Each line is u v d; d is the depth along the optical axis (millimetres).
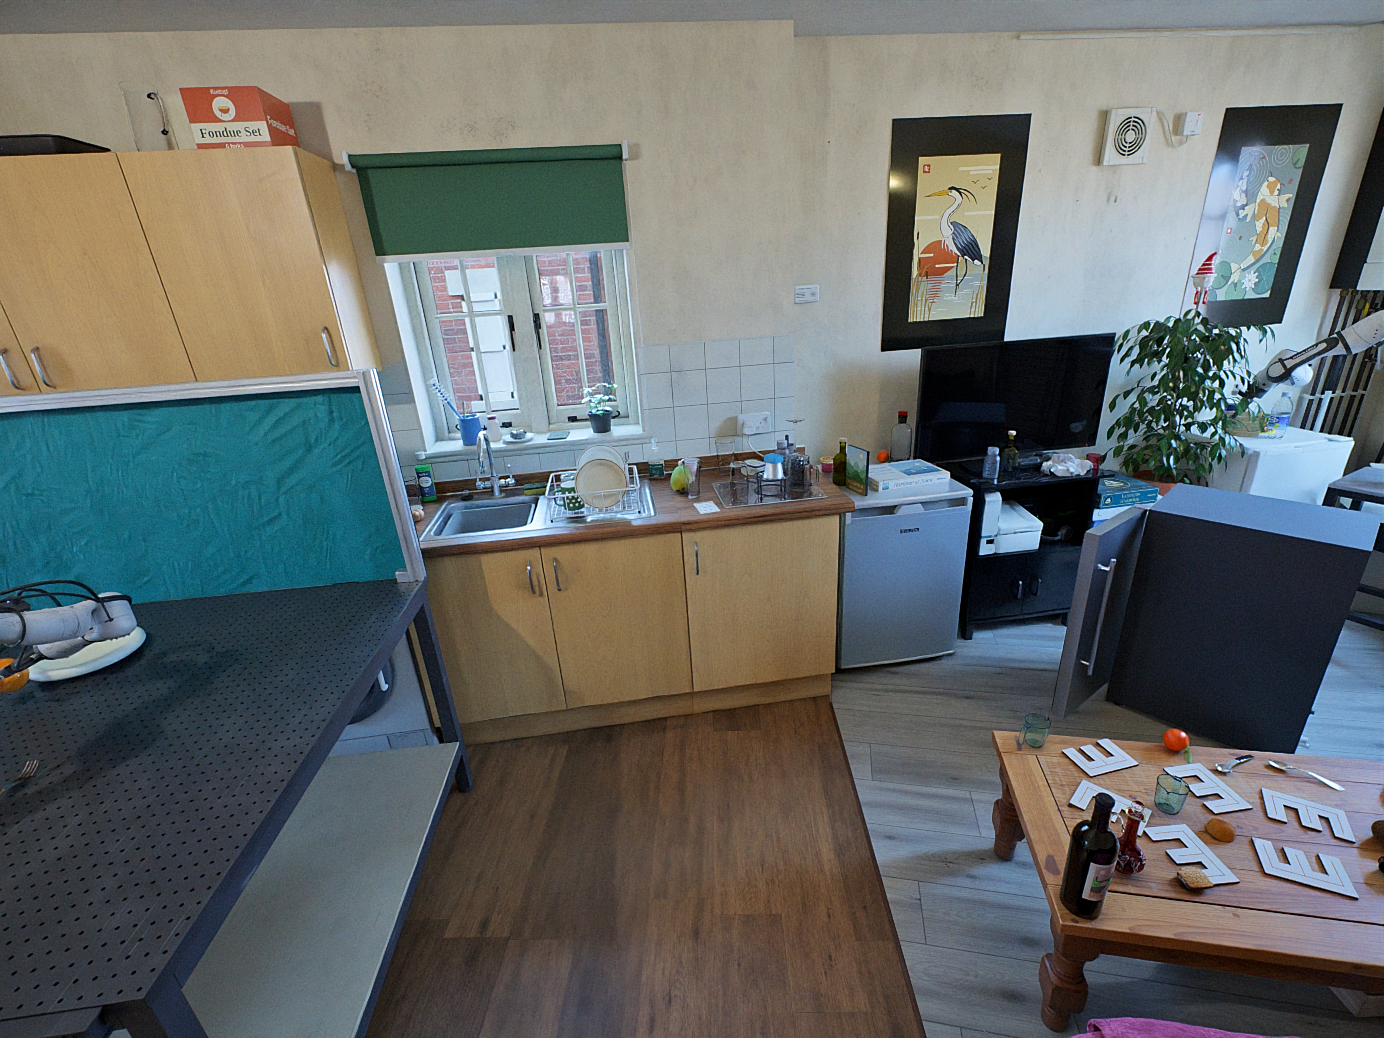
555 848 2040
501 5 1982
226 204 1941
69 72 2016
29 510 1818
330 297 2074
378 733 2403
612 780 2303
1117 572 2247
